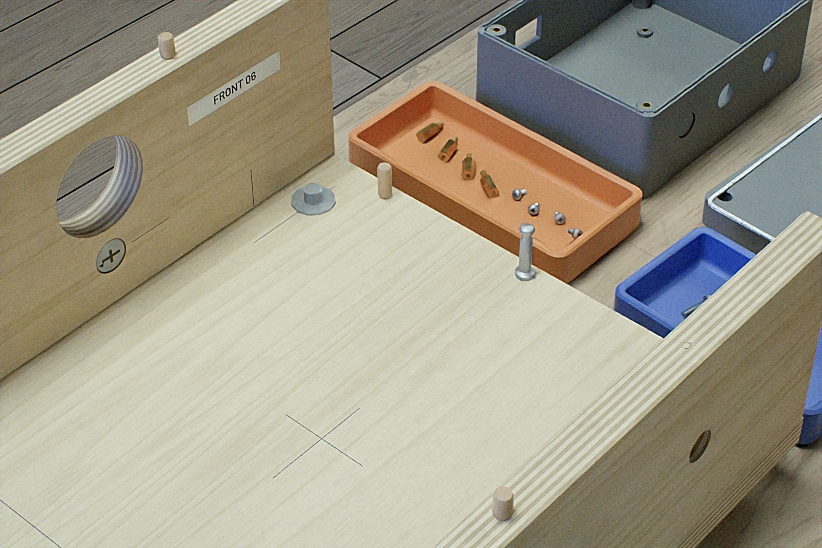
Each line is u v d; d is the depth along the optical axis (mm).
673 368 546
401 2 2521
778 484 671
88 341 684
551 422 652
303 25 712
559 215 774
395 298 702
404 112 820
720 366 564
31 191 634
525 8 832
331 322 692
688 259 752
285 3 696
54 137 632
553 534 520
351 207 743
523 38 888
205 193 712
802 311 600
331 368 673
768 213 766
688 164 812
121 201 682
